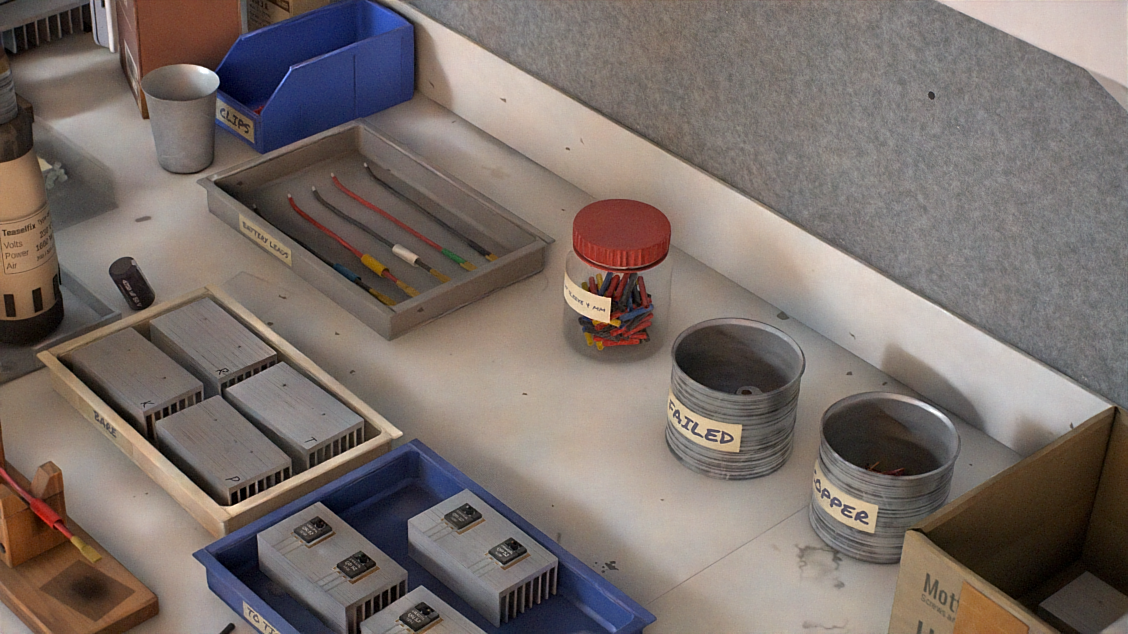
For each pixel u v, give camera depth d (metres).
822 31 1.480
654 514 1.410
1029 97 1.361
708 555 1.378
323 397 1.446
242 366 1.471
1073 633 1.285
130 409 1.437
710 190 1.628
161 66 1.795
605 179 1.722
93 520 1.380
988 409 1.488
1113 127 1.320
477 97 1.815
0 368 1.507
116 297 1.594
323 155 1.757
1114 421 1.322
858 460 1.441
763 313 1.613
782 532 1.401
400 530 1.379
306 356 1.542
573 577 1.322
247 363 1.474
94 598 1.296
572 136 1.734
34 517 1.308
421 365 1.538
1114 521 1.343
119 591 1.302
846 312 1.562
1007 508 1.269
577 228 1.514
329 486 1.373
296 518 1.339
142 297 1.569
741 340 1.483
